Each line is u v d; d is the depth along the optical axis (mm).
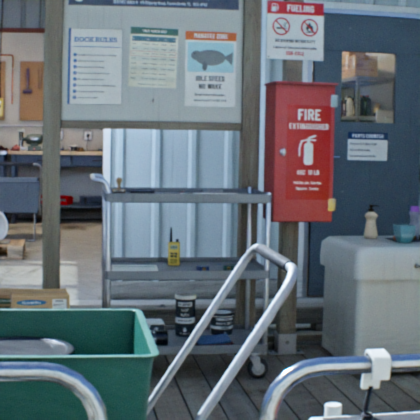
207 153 6109
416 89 6280
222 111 4483
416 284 4159
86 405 1402
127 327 2565
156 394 2576
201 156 6104
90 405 1400
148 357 2032
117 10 4353
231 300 6130
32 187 9076
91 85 4367
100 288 6490
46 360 2007
